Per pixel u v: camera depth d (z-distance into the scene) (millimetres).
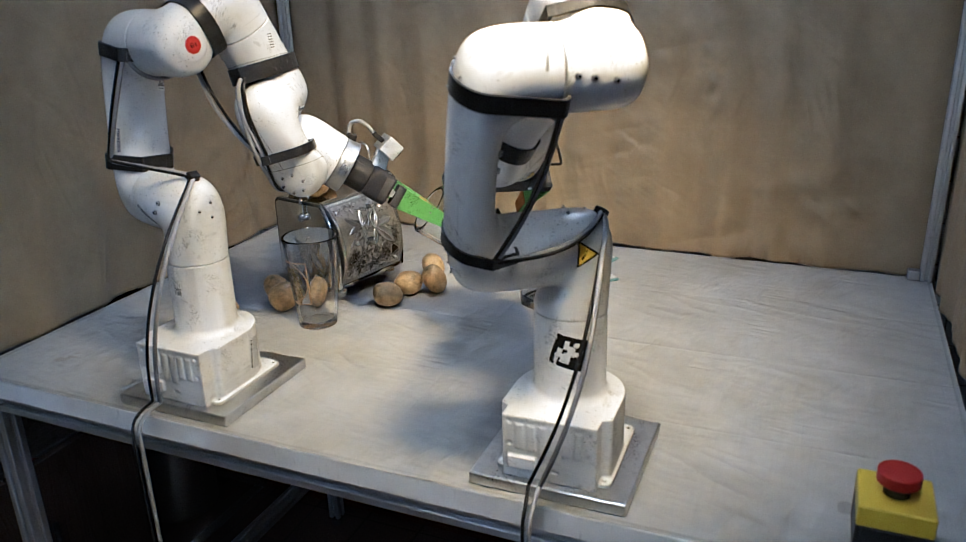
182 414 1049
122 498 1818
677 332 1260
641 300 1384
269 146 1067
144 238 1487
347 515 2220
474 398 1081
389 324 1315
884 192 1438
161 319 1356
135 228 1469
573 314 841
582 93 702
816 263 1513
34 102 1258
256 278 1529
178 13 952
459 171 735
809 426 995
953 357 1531
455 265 807
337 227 1368
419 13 1656
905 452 937
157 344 1049
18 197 1240
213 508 2262
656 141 1560
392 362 1187
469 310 1361
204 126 1611
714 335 1247
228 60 1039
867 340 1217
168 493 2158
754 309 1336
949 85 1340
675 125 1540
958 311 1187
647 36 1504
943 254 1354
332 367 1176
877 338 1222
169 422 1046
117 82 997
